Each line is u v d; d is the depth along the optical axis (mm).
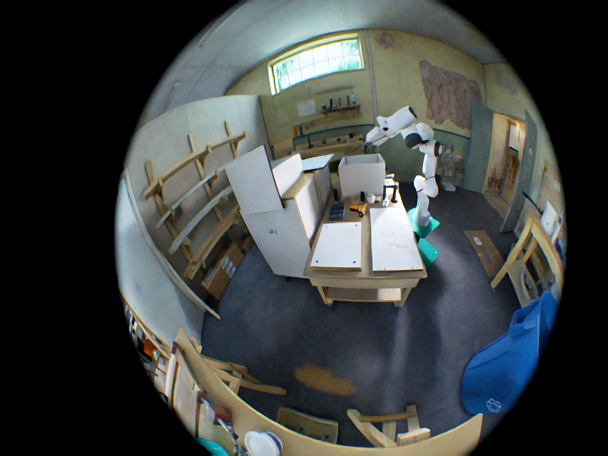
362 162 1485
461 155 2107
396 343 853
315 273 775
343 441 366
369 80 1725
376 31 948
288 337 992
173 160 638
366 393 631
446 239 1476
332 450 110
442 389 476
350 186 1301
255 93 1900
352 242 858
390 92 1800
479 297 843
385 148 2529
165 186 598
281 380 721
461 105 1427
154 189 381
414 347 791
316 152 2311
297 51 1413
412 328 902
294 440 126
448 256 1294
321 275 762
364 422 343
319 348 917
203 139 1058
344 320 1066
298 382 719
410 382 612
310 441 130
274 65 1599
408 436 113
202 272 1244
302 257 1066
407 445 87
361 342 915
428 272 1226
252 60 1153
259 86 1802
